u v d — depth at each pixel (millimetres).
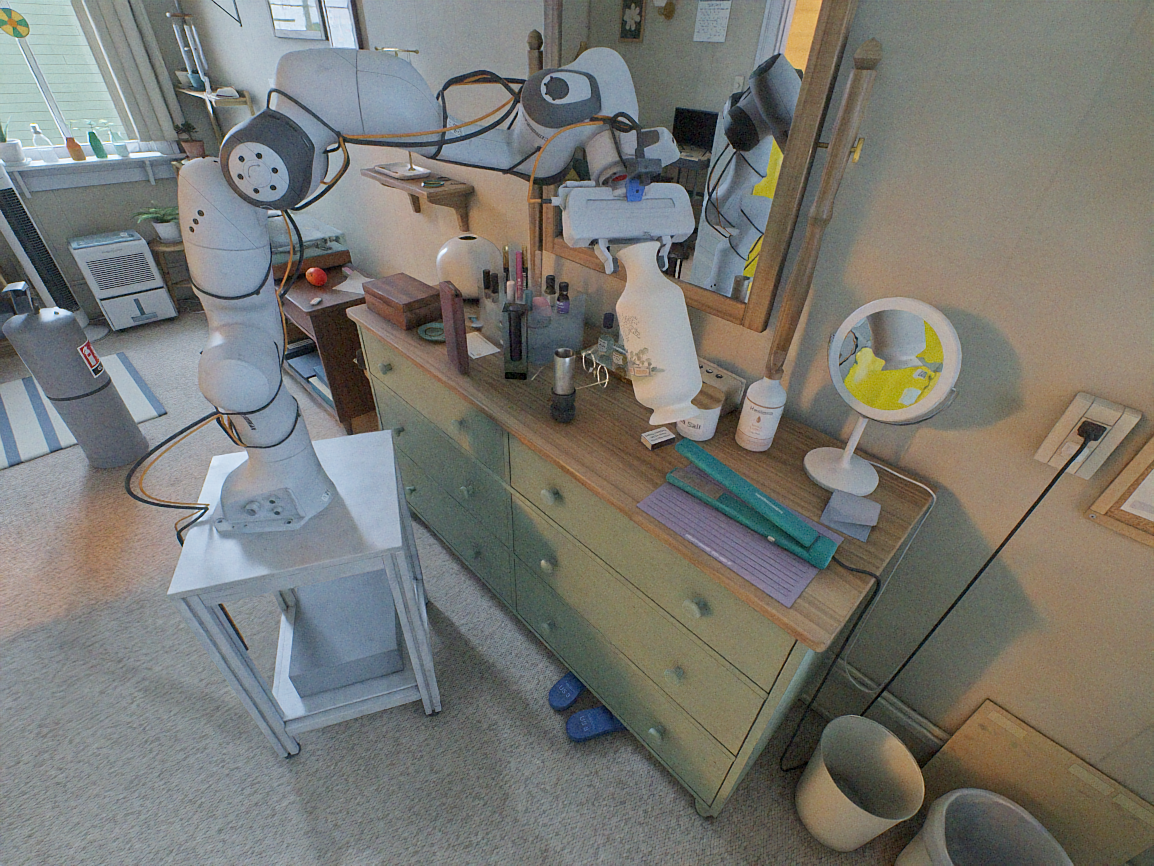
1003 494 912
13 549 1792
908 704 1231
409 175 1654
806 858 1180
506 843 1184
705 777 1103
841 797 1066
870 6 781
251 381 803
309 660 1250
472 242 1477
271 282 831
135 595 1664
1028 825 1021
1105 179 681
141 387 2595
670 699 1077
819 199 859
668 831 1212
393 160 1914
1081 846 1034
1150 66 620
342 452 1214
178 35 2260
